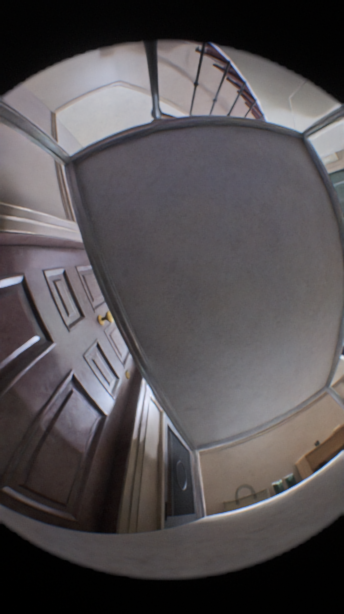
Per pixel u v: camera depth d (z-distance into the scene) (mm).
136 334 585
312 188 371
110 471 346
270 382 680
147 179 416
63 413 339
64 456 243
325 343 621
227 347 604
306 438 785
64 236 534
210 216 458
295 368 661
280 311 558
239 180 407
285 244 475
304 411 1081
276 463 747
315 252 473
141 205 448
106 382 647
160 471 520
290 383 697
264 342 601
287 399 748
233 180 409
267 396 716
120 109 547
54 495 114
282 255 489
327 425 725
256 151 349
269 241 476
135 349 558
